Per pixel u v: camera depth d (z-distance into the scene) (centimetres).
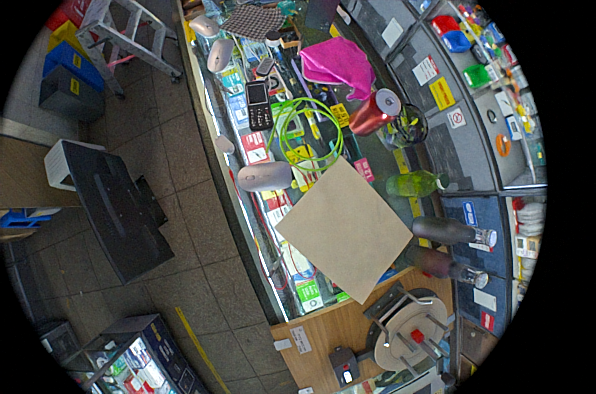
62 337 106.8
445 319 31.5
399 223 38.9
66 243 131.9
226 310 128.5
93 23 64.7
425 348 26.6
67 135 114.7
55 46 90.5
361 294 36.4
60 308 126.3
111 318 126.8
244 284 130.0
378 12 109.0
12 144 74.0
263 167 37.9
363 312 35.4
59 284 128.6
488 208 82.6
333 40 38.6
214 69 40.1
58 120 106.1
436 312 31.8
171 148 137.4
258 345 126.0
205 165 136.2
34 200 86.5
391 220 38.9
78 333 124.4
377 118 30.0
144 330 99.0
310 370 34.6
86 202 75.9
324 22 39.1
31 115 80.6
